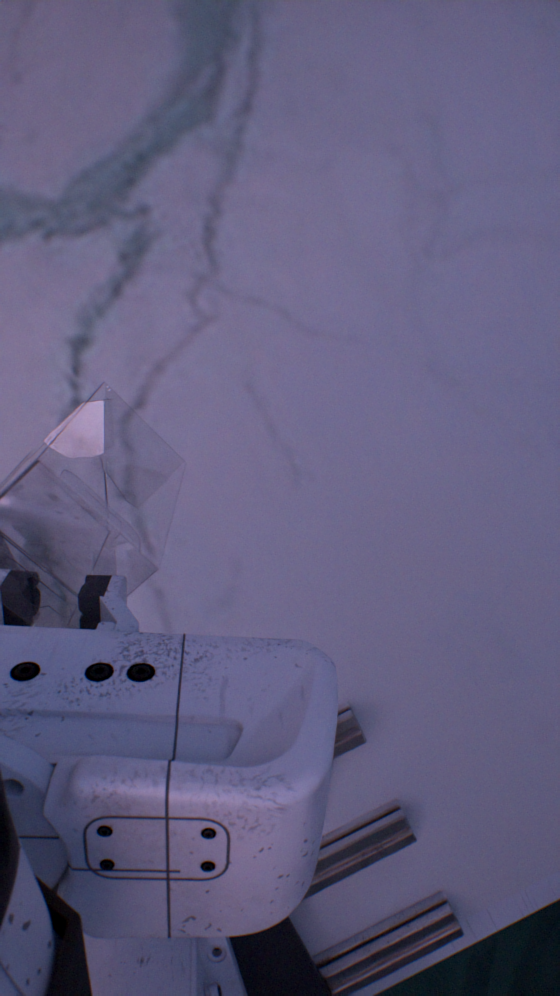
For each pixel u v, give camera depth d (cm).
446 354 60.5
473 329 60.4
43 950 12.2
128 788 15.7
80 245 56.6
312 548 61.7
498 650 64.6
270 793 16.1
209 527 60.6
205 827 16.1
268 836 16.4
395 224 58.6
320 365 59.6
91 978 54.6
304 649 21.9
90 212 56.3
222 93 56.0
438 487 62.0
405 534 62.3
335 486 61.1
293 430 60.1
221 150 56.6
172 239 57.2
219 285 58.0
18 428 58.0
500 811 66.8
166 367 58.5
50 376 57.7
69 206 56.1
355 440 60.7
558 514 63.3
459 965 169.6
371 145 57.6
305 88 56.6
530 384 61.5
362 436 60.8
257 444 60.0
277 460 60.4
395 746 64.9
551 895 68.8
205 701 19.7
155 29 55.0
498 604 64.0
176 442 59.4
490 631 64.2
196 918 17.5
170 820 16.0
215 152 56.6
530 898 68.6
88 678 20.1
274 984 62.9
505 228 59.5
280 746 17.7
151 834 16.1
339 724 60.8
